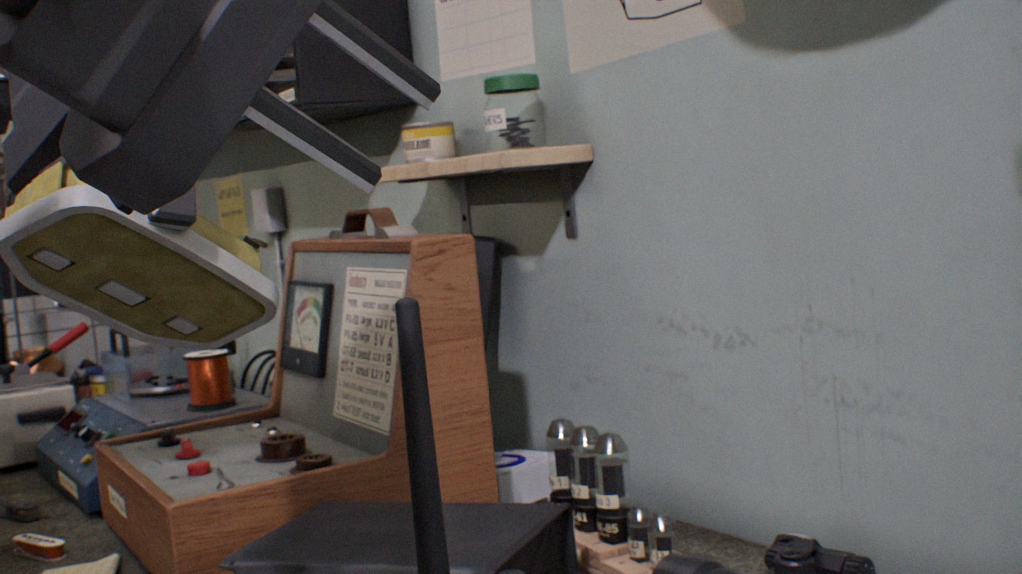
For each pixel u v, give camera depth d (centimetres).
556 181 126.7
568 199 124.6
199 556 100.0
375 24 148.1
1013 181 79.3
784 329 99.9
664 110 110.0
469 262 111.1
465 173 124.0
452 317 110.4
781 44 96.4
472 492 111.7
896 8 86.0
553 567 93.3
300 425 132.4
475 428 111.7
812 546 75.4
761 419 103.6
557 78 124.3
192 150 33.5
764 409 103.1
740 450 106.4
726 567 99.6
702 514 112.0
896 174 87.9
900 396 89.9
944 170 84.1
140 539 112.0
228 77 33.2
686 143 107.9
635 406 119.2
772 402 102.1
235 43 32.9
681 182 109.2
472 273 111.3
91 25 31.0
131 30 31.5
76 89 31.4
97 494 134.6
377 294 116.2
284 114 35.9
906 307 88.5
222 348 153.9
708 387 109.2
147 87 32.4
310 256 134.6
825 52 92.4
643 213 114.5
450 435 110.5
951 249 84.4
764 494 104.3
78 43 31.0
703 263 107.8
